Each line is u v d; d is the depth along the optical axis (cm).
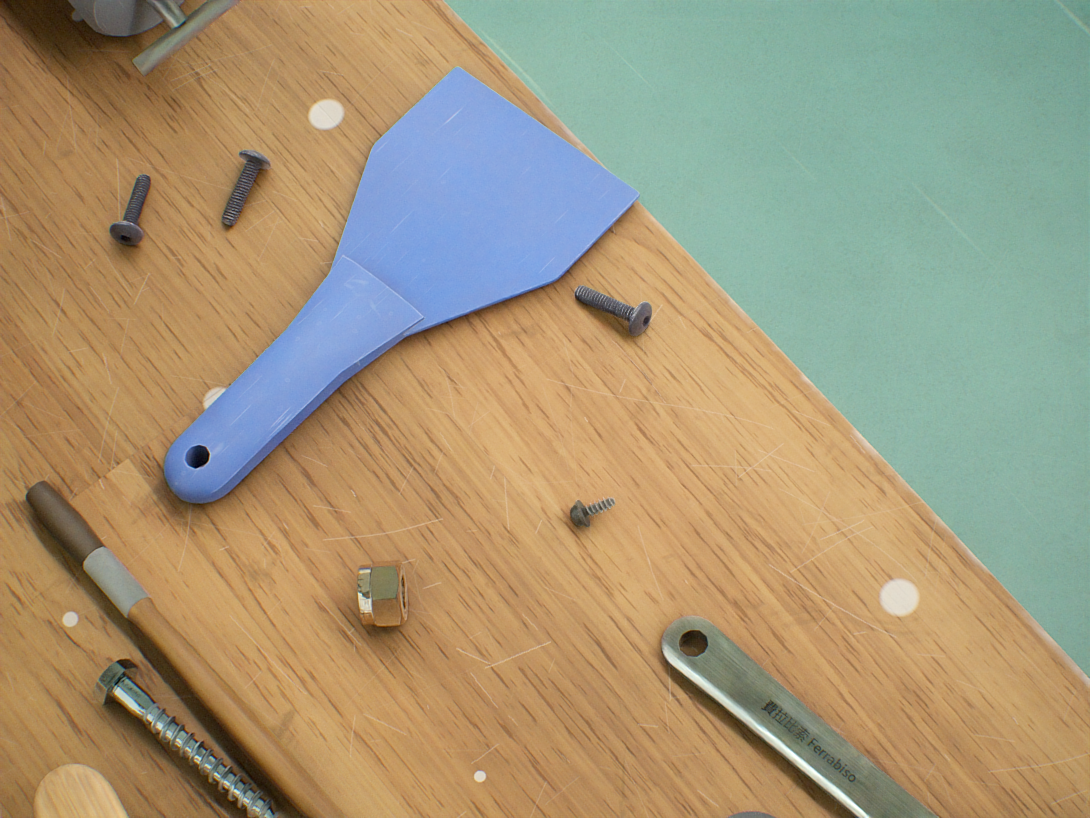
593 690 85.3
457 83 96.2
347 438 90.3
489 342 91.5
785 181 185.2
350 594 87.6
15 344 93.3
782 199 184.5
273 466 90.1
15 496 90.4
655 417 89.6
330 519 88.9
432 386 90.9
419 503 88.9
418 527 88.5
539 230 92.6
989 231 181.9
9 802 85.2
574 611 86.6
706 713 84.5
